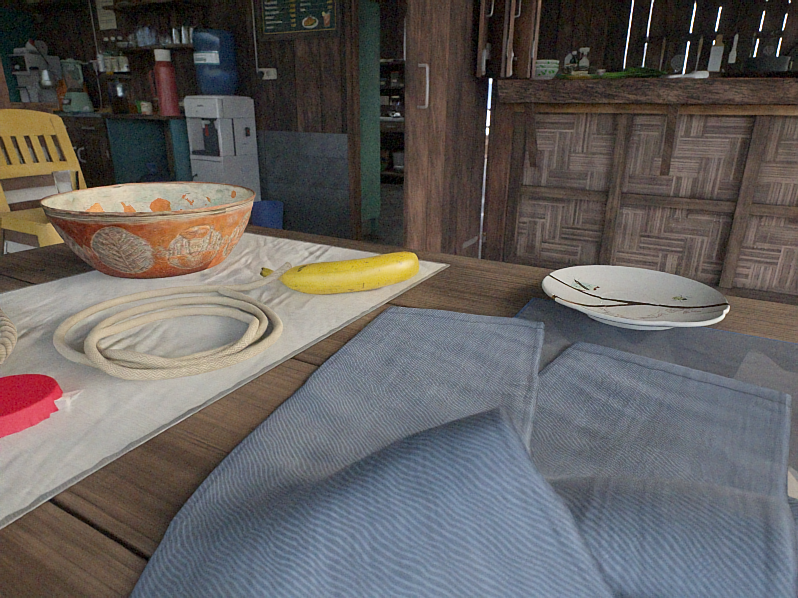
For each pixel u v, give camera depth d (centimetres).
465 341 41.8
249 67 365.6
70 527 23.4
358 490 18.6
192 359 36.9
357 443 28.9
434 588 16.5
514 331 43.5
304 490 21.3
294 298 51.4
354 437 29.4
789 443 29.5
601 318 42.8
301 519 19.0
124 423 30.9
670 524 15.9
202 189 70.0
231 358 37.5
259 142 379.3
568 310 49.2
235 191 68.0
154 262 54.1
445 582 16.5
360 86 356.1
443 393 33.9
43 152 219.4
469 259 65.8
